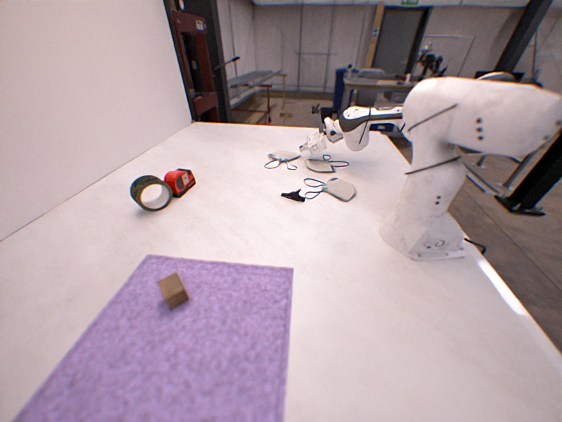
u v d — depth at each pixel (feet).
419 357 1.238
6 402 1.045
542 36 16.973
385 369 1.189
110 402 1.046
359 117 2.490
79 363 1.172
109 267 1.696
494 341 1.312
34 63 2.019
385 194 2.625
